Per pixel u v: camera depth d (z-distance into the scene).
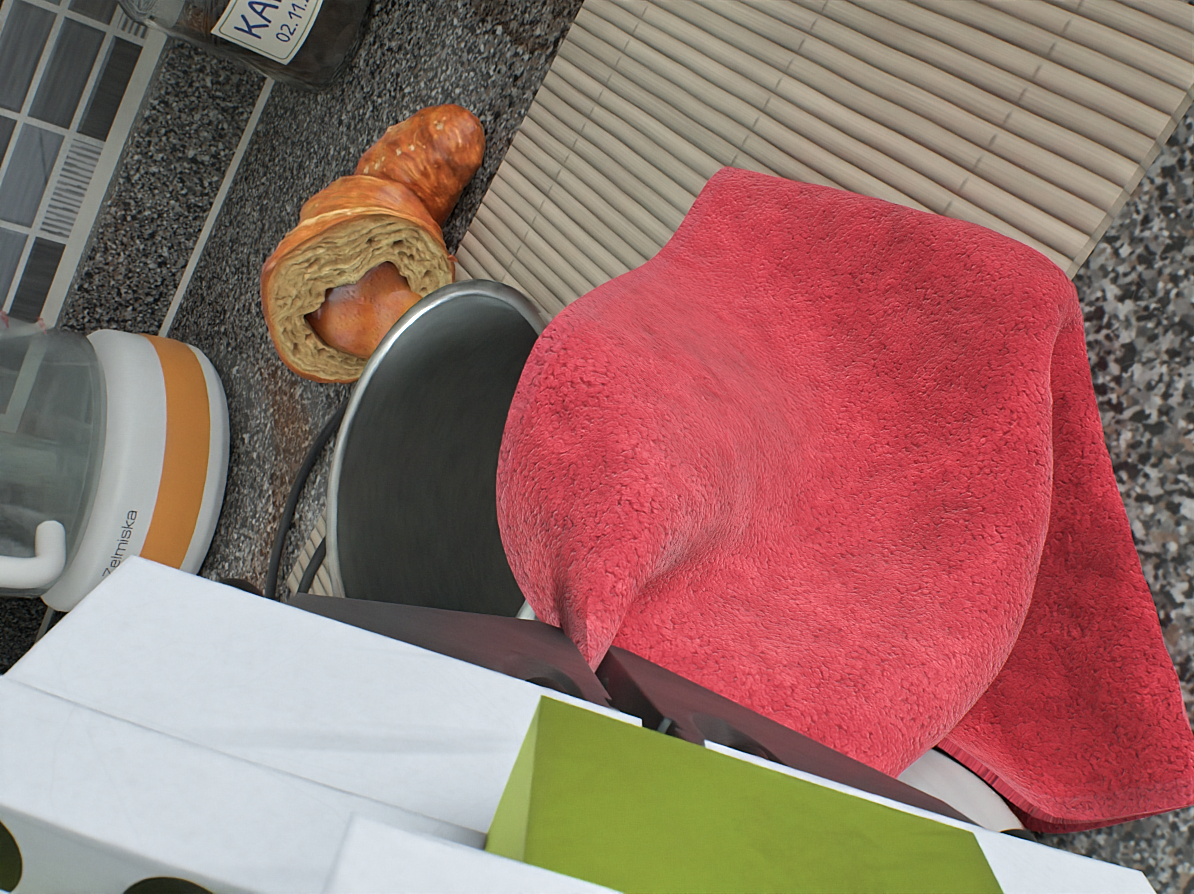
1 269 0.539
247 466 0.483
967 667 0.170
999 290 0.209
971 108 0.238
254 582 0.459
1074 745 0.198
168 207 0.548
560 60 0.354
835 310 0.232
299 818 0.058
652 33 0.322
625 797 0.054
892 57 0.256
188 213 0.555
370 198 0.369
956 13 0.245
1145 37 0.210
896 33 0.257
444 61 0.418
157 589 0.077
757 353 0.220
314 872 0.055
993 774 0.195
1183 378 0.199
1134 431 0.205
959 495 0.196
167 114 0.521
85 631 0.069
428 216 0.378
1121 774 0.189
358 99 0.466
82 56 0.502
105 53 0.507
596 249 0.324
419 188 0.374
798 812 0.058
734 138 0.290
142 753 0.059
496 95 0.387
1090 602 0.201
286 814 0.058
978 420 0.201
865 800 0.062
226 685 0.069
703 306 0.226
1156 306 0.205
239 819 0.057
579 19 0.351
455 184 0.375
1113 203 0.211
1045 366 0.199
